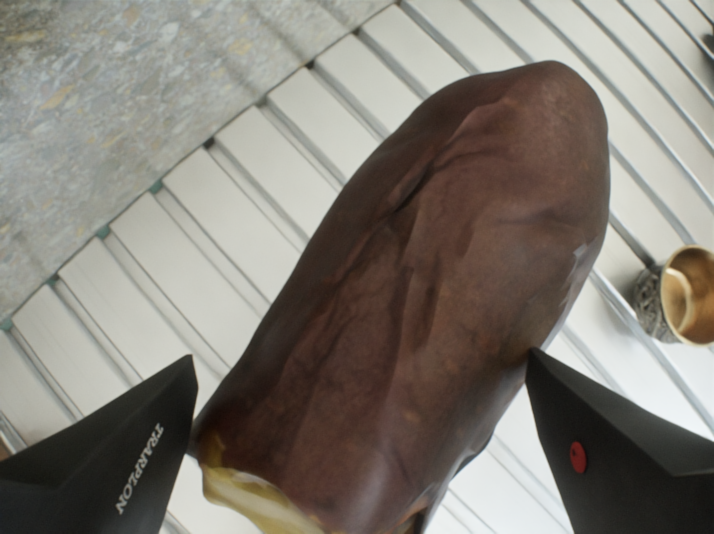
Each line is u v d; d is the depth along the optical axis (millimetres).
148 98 226
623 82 366
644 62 374
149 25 185
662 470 70
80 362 277
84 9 150
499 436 303
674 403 324
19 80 151
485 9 359
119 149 241
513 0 365
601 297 329
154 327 288
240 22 233
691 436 77
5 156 174
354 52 337
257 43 262
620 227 347
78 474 74
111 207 282
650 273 316
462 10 356
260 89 312
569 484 100
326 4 281
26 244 235
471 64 351
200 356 298
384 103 333
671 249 345
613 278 333
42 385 273
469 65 353
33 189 207
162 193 314
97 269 289
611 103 360
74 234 270
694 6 408
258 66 285
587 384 101
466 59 351
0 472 70
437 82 341
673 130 365
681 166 364
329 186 317
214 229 303
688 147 365
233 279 311
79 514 73
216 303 295
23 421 265
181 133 280
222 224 304
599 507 88
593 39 370
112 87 198
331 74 332
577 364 319
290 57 306
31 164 192
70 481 72
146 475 95
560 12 370
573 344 333
